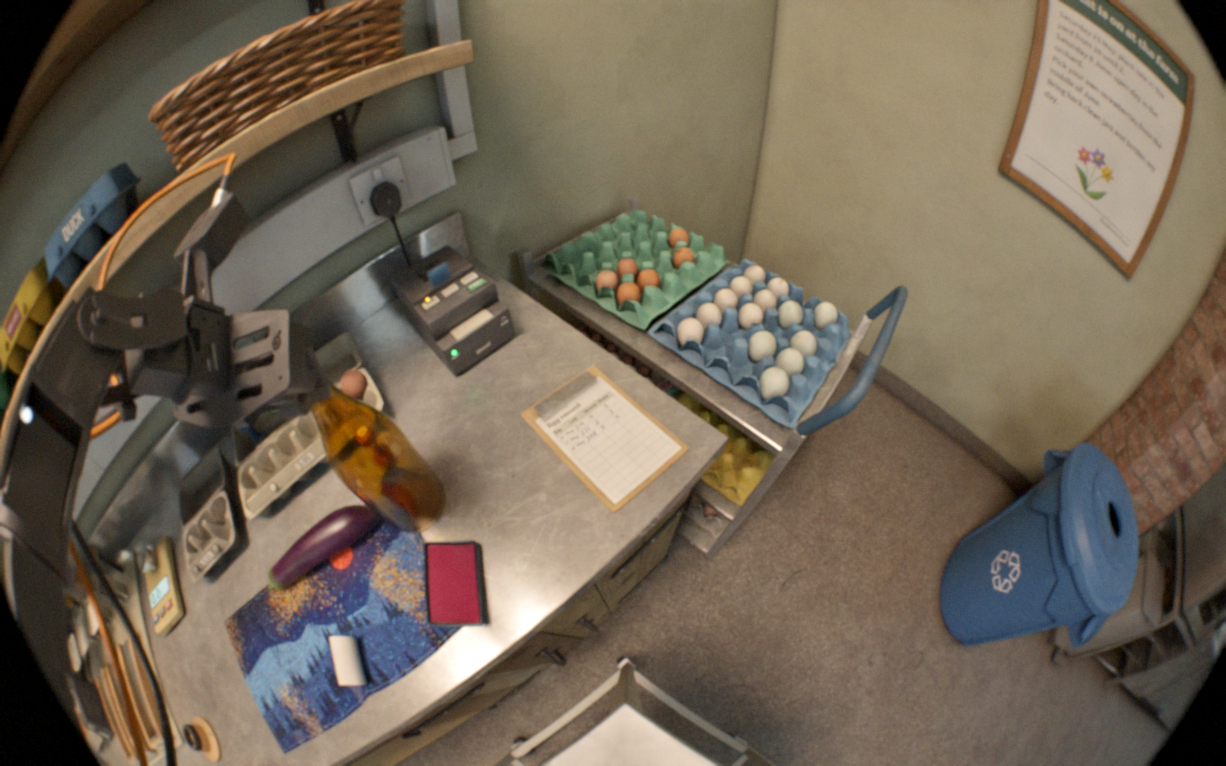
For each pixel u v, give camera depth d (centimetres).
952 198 95.1
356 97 24.7
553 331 60.4
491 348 56.5
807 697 82.6
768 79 117.1
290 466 37.8
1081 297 66.4
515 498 43.2
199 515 31.2
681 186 118.9
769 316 70.2
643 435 48.3
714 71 95.6
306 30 16.8
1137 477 40.3
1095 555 34.3
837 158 121.5
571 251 84.0
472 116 58.6
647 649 99.5
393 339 59.9
